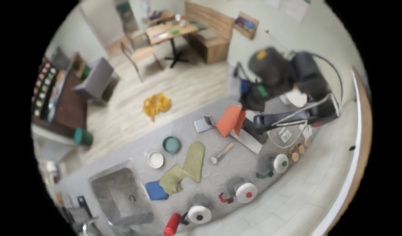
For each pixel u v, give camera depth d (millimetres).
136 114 1587
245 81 271
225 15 1195
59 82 853
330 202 96
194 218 317
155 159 529
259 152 547
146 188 467
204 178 506
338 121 375
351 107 276
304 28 457
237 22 1106
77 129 1129
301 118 294
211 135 581
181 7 1967
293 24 530
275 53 137
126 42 2446
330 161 239
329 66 435
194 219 316
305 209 164
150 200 450
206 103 1650
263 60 157
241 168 521
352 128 194
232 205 450
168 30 1256
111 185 593
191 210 334
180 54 1996
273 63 151
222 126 533
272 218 237
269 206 318
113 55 2234
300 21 438
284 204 267
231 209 442
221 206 450
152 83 1789
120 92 1744
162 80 1806
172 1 1686
